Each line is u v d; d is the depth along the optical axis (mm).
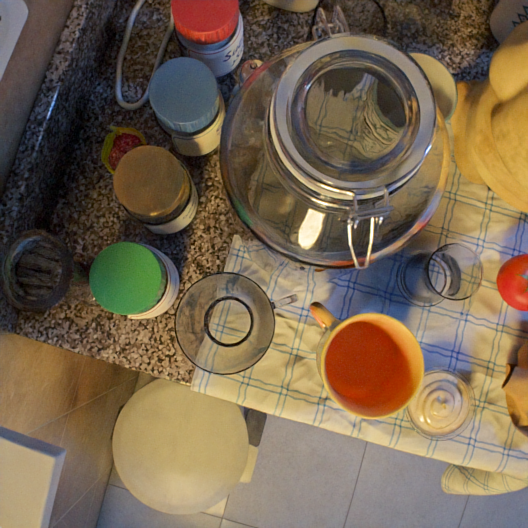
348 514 1376
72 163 557
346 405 451
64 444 887
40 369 688
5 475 290
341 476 1387
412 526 1372
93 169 557
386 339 525
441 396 502
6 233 468
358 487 1384
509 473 524
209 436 994
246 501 1378
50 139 497
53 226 549
